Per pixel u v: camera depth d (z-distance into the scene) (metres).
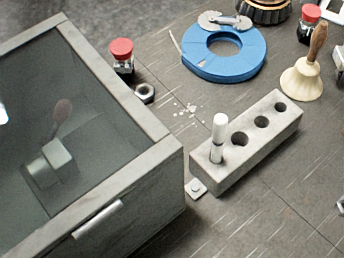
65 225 0.342
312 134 0.695
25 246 0.319
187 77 0.719
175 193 0.494
